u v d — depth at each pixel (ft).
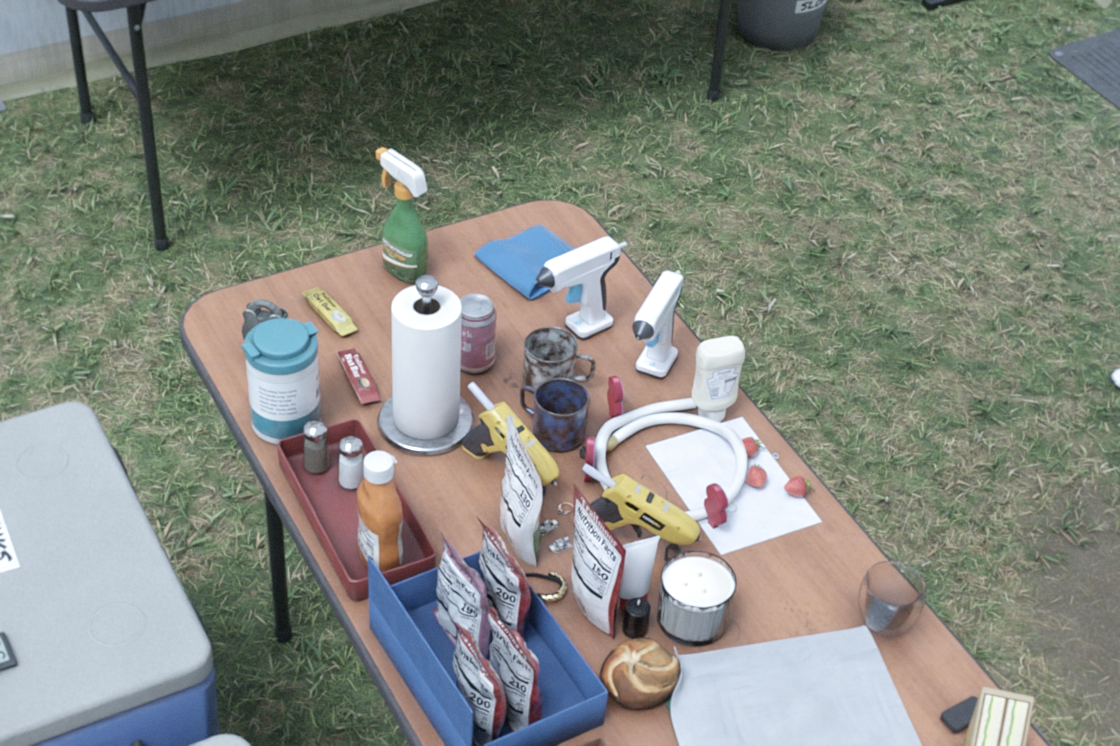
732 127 15.457
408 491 8.911
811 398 13.081
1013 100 15.973
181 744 8.572
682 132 15.367
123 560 8.672
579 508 8.179
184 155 14.777
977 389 13.241
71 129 14.952
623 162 15.017
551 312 9.928
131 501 8.947
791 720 8.015
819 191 14.869
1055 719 11.124
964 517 12.310
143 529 8.820
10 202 14.223
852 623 8.452
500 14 16.550
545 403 9.238
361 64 15.853
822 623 8.443
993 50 16.541
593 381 9.548
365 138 15.073
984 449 12.795
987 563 12.019
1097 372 13.441
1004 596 11.819
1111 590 11.905
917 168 15.169
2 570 8.588
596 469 8.972
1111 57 16.535
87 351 13.044
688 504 8.942
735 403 9.483
